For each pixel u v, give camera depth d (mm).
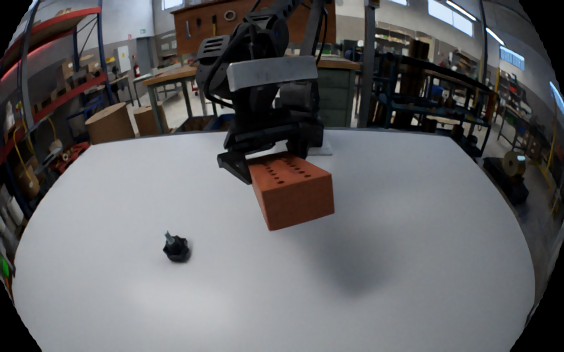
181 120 2947
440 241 286
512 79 2686
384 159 518
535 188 1010
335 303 236
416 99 1412
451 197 373
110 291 224
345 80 1259
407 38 5026
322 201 183
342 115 1413
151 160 568
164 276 270
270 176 204
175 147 626
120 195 434
